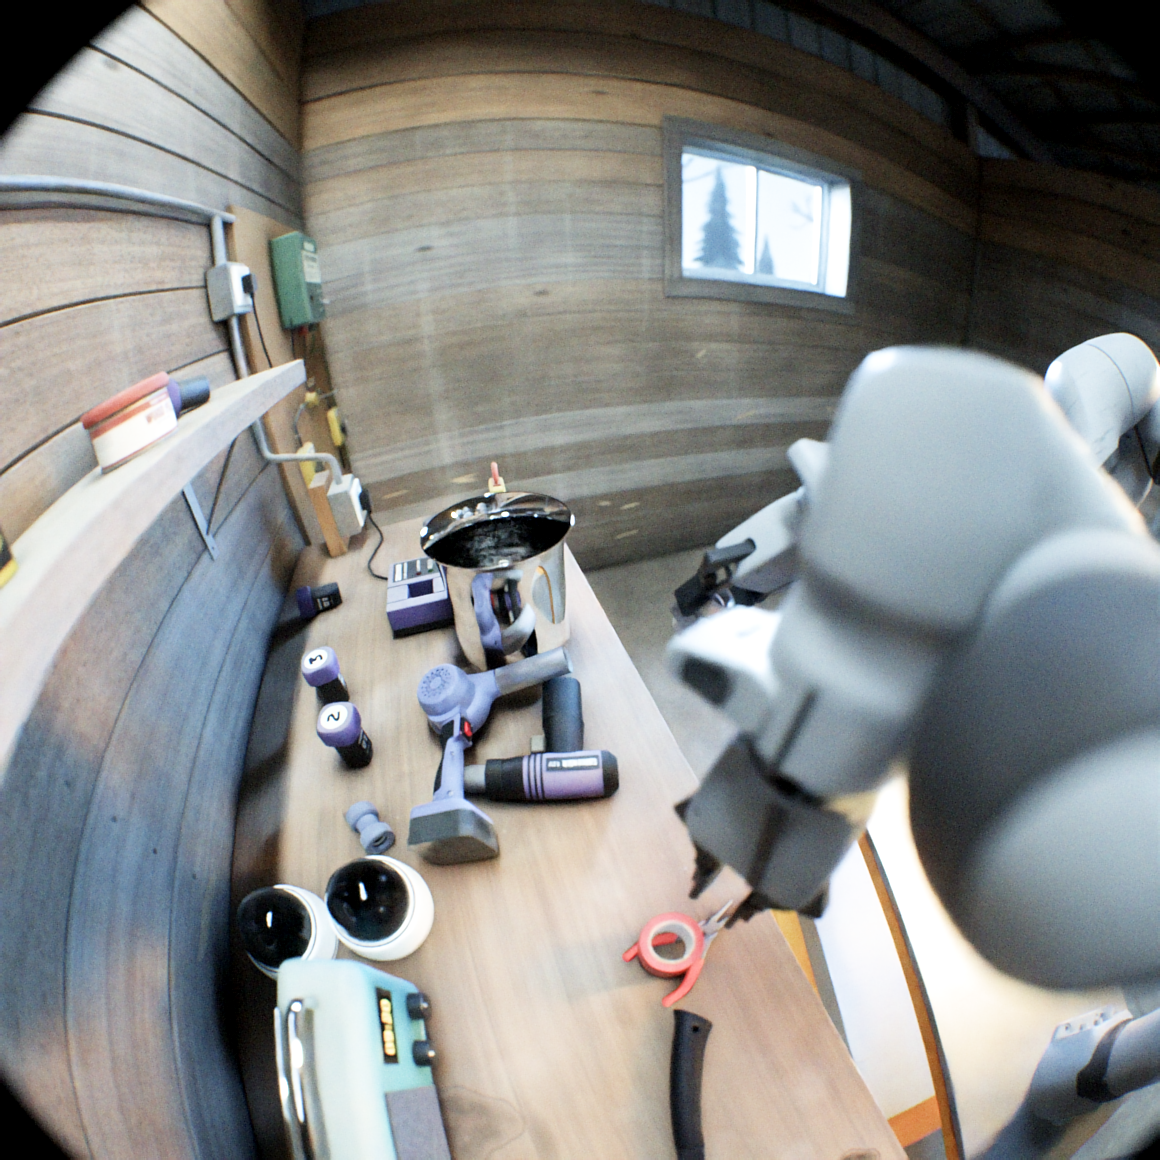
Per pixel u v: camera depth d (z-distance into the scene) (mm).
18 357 133
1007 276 1692
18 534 177
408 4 522
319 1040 194
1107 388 240
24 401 159
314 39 499
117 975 154
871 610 142
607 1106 260
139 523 208
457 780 482
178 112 199
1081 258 1123
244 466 727
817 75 1023
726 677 208
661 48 907
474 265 1382
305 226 1050
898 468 123
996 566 119
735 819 243
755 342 1923
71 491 238
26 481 183
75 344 219
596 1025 327
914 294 1948
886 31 738
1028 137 1132
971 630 131
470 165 1123
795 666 174
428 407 1664
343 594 857
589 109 1075
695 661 222
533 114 1043
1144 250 669
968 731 65
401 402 1611
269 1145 153
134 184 205
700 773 1506
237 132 420
